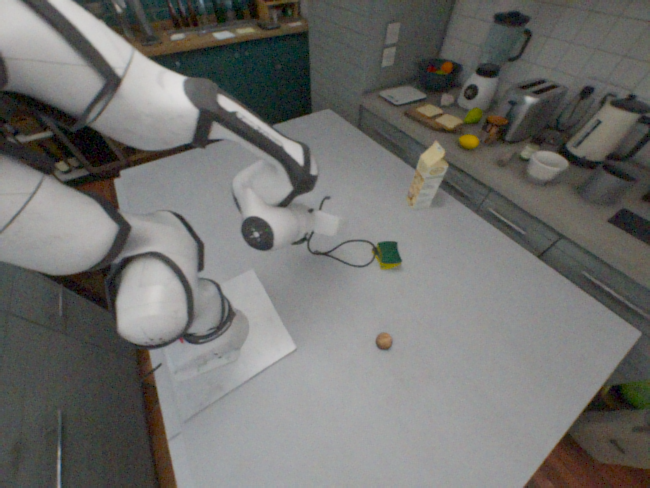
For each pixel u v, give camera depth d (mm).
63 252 296
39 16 223
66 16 236
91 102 266
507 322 740
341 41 1387
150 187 1102
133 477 911
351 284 815
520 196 924
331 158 1238
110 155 2443
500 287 810
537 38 1141
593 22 987
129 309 349
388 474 538
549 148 1112
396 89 1443
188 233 469
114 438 914
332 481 531
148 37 2043
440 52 1530
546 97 993
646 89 949
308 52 2545
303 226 546
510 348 695
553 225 872
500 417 600
